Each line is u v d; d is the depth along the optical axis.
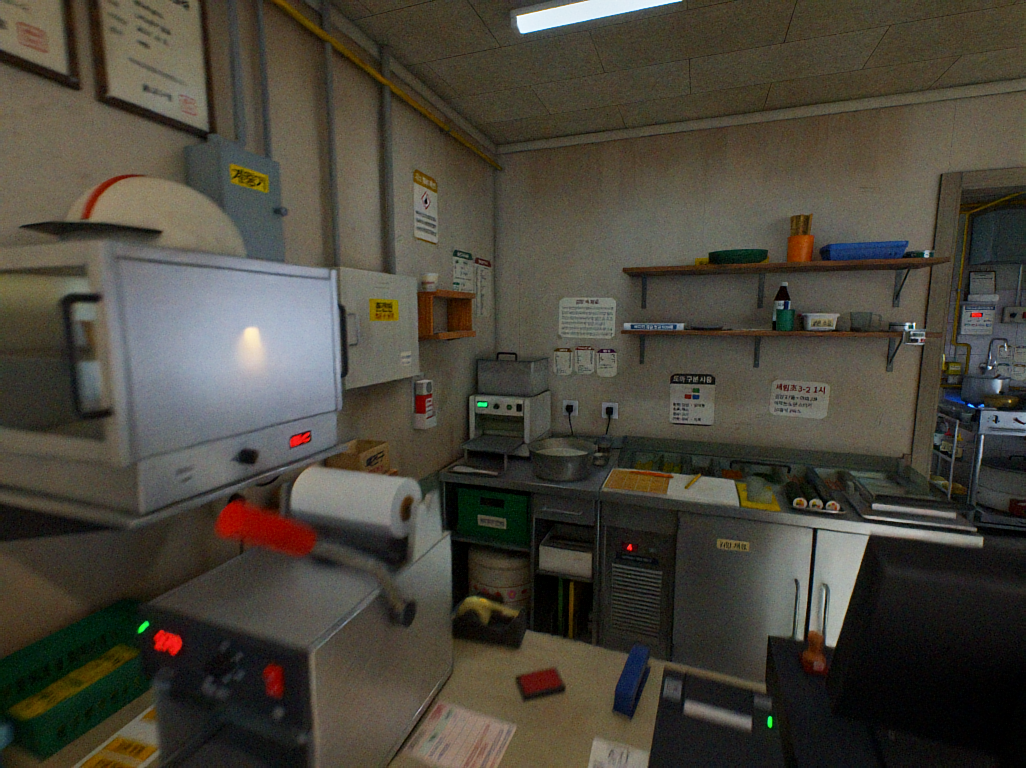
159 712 0.651
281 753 0.688
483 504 2.351
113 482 0.669
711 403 2.443
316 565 0.735
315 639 0.568
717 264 2.103
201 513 1.160
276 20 1.296
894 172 2.084
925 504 1.582
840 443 2.274
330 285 0.970
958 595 0.447
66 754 0.725
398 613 0.677
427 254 2.063
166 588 1.090
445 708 0.809
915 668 0.508
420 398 1.998
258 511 0.440
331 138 1.455
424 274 1.920
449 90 2.011
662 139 2.375
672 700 0.659
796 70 1.847
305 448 0.924
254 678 0.562
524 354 2.749
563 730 0.768
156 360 0.662
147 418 0.654
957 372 3.872
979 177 1.980
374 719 0.663
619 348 2.566
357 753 0.631
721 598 1.872
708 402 2.448
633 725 0.778
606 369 2.601
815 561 1.745
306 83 1.403
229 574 0.709
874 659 0.520
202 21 1.097
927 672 0.506
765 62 1.789
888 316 2.152
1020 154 1.941
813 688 0.721
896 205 2.095
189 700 0.633
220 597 0.651
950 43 1.665
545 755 0.724
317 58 1.437
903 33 1.606
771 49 1.703
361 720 0.636
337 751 0.594
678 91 2.019
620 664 0.915
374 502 0.758
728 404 2.418
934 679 0.508
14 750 0.732
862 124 2.102
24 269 0.659
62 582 0.908
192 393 0.711
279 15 1.305
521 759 0.718
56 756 0.722
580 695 0.839
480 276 2.567
